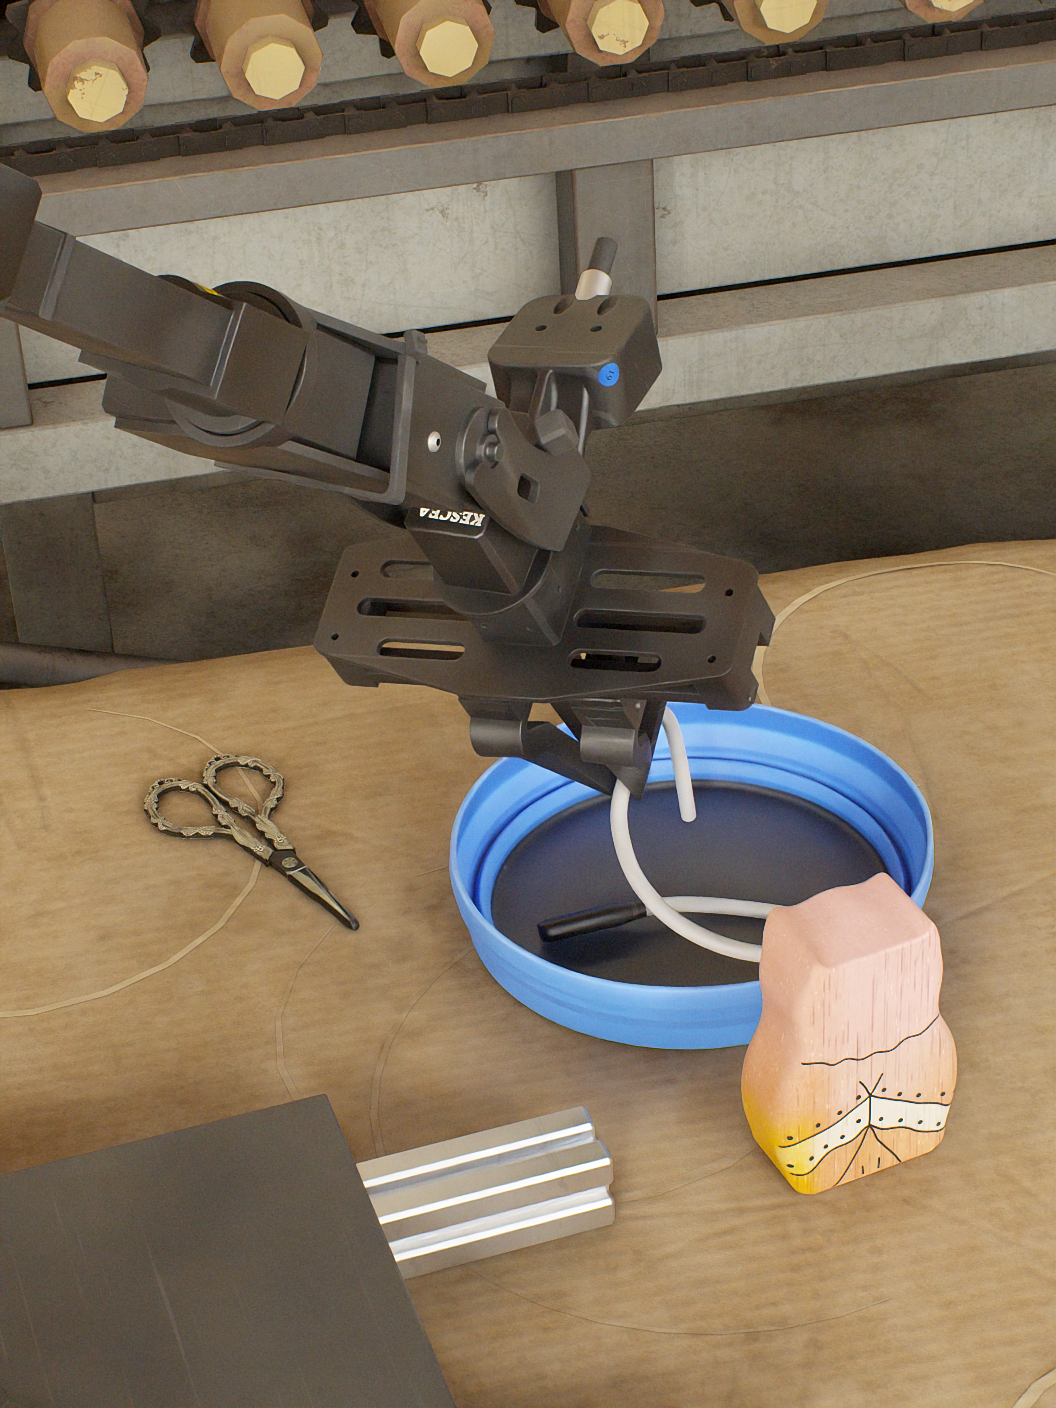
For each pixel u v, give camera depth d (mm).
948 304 2354
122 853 1233
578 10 1808
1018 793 1238
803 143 2329
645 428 3338
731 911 1170
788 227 2365
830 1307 1015
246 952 1179
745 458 3277
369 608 1057
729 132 1926
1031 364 2788
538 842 1222
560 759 1081
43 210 1861
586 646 1015
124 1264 994
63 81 1767
